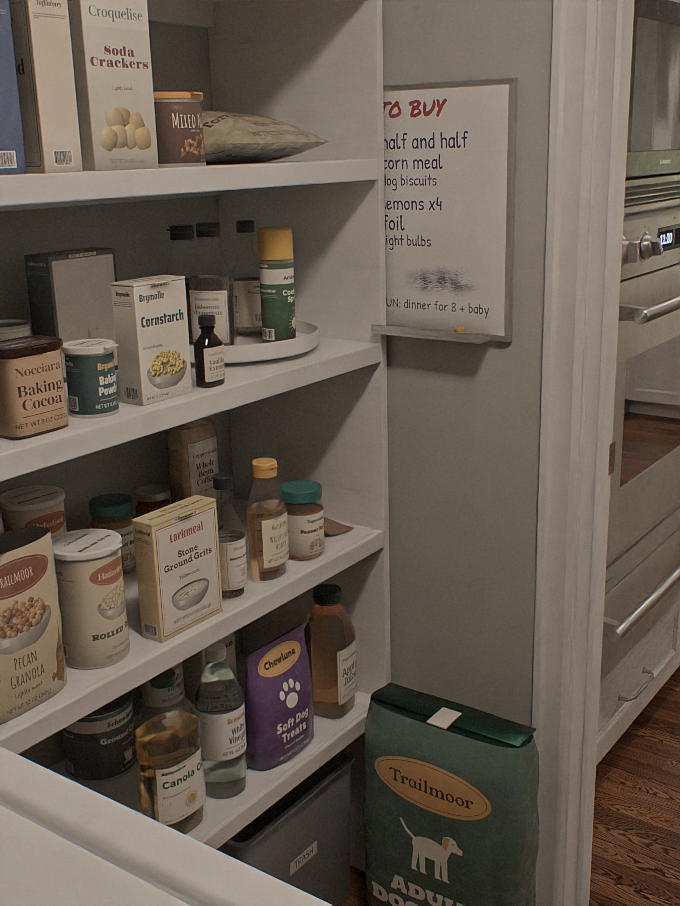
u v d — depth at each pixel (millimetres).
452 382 1864
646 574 2466
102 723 1818
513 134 1672
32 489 1721
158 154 1467
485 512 1891
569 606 1825
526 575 1873
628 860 2280
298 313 1987
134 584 1776
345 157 1842
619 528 2231
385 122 1801
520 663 1926
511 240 1719
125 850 163
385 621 2050
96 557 1443
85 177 1297
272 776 1851
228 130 1600
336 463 2023
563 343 1709
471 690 2007
